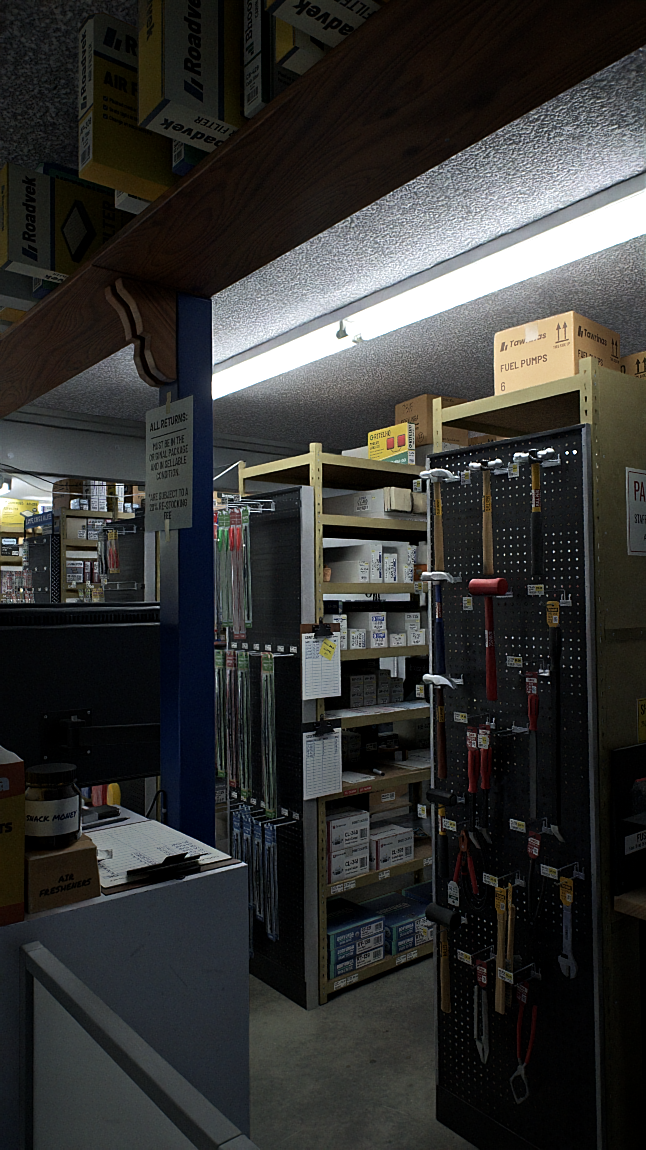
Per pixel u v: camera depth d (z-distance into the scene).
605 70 1.603
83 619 1.854
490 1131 2.478
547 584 2.345
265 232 1.485
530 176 2.005
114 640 1.889
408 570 3.841
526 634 2.400
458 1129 2.579
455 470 2.630
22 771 1.065
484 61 1.017
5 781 1.051
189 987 1.203
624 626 2.339
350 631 3.600
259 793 3.670
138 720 1.920
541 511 2.364
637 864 2.282
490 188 2.062
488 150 1.886
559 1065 2.291
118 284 1.687
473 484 2.569
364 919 3.641
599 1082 2.188
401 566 3.835
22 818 1.062
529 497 2.399
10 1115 1.037
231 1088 1.242
